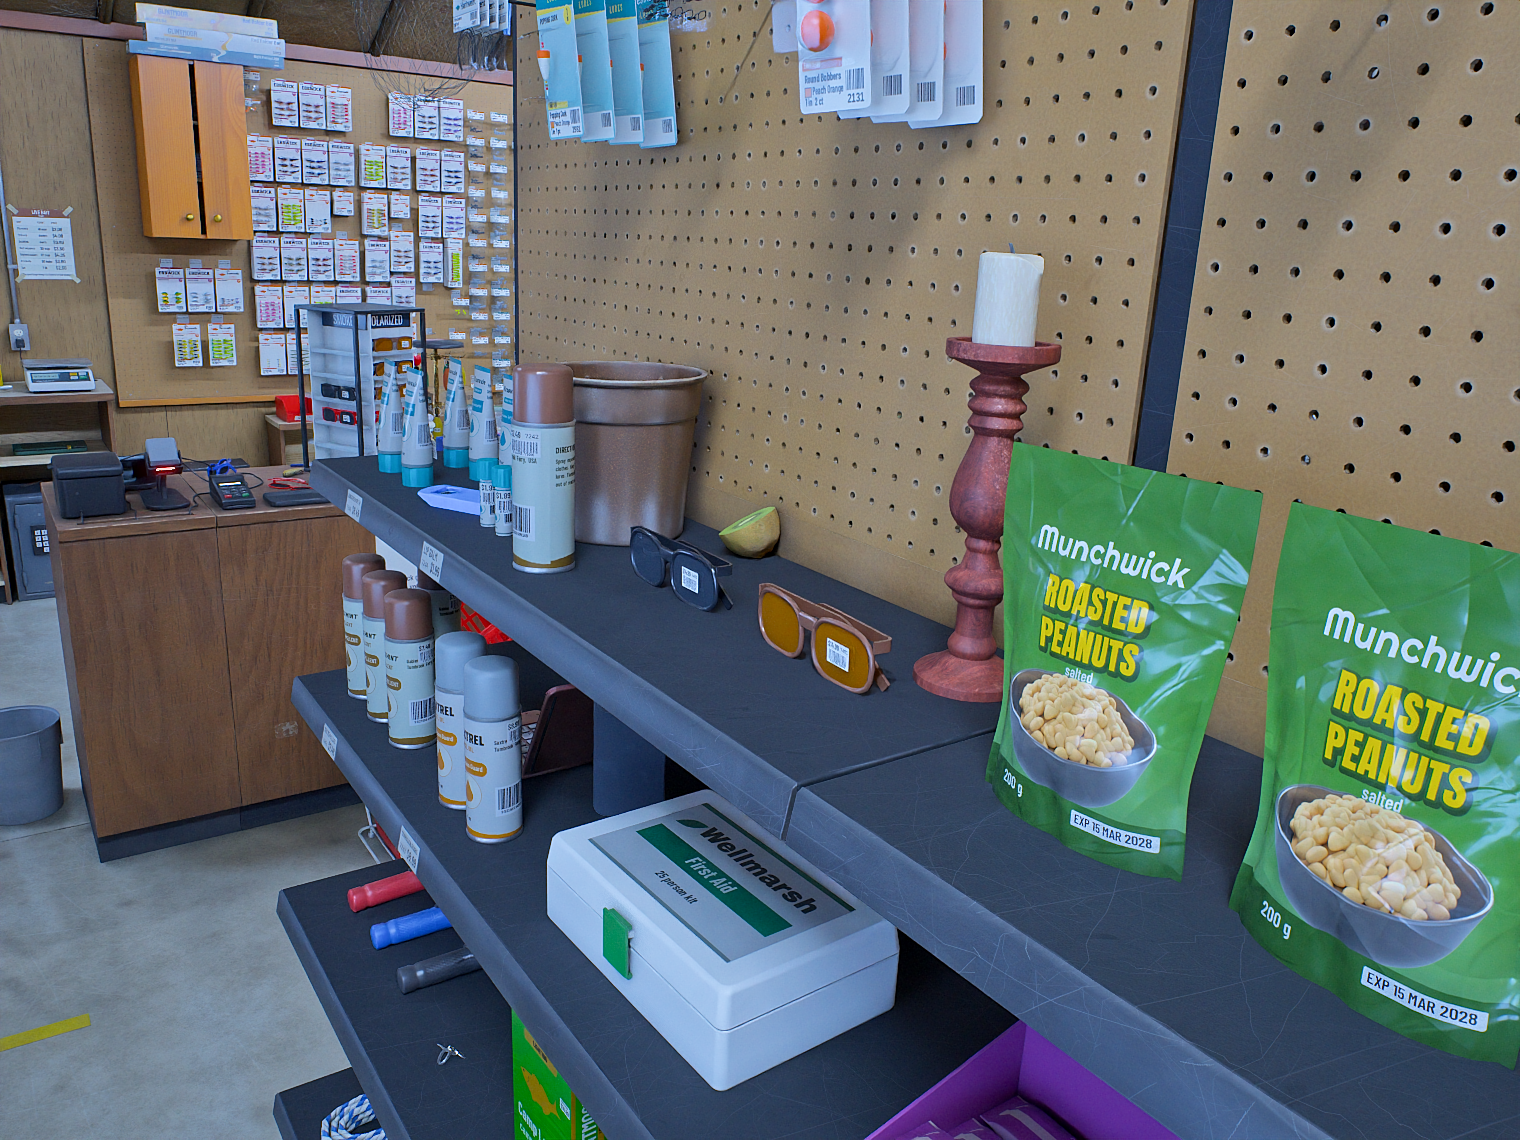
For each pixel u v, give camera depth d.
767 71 0.986
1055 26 0.732
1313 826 0.456
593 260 1.291
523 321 1.469
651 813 0.981
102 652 2.761
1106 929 0.493
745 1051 0.772
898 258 0.881
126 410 5.285
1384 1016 0.436
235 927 2.699
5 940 2.597
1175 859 0.533
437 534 1.073
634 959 0.839
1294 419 0.634
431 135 5.688
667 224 1.151
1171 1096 0.422
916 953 0.937
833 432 0.973
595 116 1.074
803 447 1.011
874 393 0.924
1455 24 0.540
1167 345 0.701
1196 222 0.674
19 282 4.911
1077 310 0.747
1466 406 0.559
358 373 3.032
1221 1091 0.407
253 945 2.636
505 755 1.050
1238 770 0.655
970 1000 0.881
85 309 5.083
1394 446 0.590
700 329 1.125
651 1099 0.762
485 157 5.928
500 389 6.221
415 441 1.246
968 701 0.737
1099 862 0.548
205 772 2.982
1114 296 0.722
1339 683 0.444
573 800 1.163
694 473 1.168
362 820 3.220
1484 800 0.405
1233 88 0.638
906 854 0.547
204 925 2.699
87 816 3.157
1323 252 0.608
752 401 1.067
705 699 0.720
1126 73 0.693
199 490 3.074
